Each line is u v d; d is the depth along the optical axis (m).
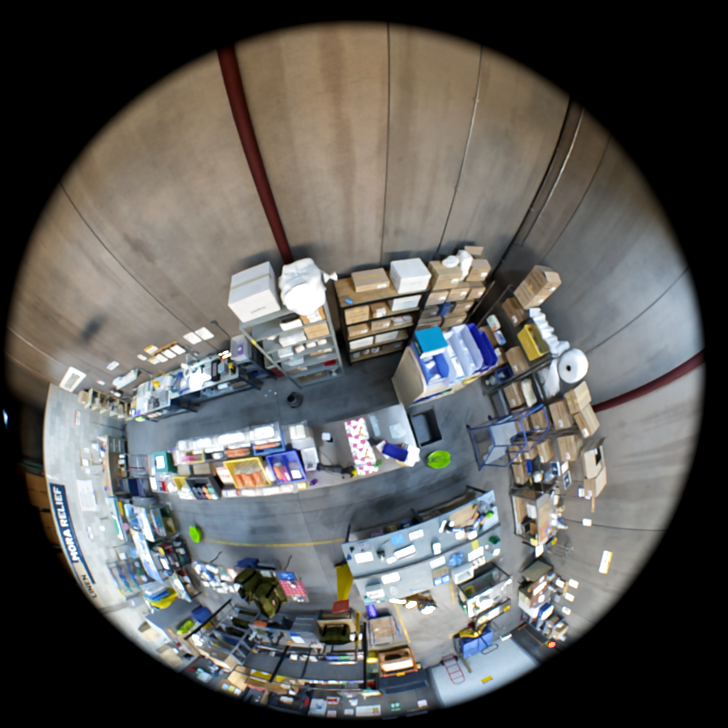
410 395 2.872
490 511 2.051
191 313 2.188
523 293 2.010
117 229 0.628
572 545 1.115
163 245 1.164
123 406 3.311
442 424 3.473
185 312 2.118
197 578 2.054
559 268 1.587
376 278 2.269
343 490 3.136
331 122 0.729
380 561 1.968
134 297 1.422
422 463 3.243
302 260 1.682
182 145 0.421
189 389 2.952
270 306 1.699
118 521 1.656
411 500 3.008
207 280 1.860
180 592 1.379
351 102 0.554
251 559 2.467
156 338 2.229
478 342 2.237
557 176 0.748
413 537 2.087
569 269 1.420
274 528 2.849
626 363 0.824
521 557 2.104
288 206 1.442
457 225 1.991
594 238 0.795
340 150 1.011
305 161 1.050
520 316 2.292
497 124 0.527
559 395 2.141
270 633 1.124
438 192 1.524
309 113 0.608
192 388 2.957
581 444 1.467
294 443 2.312
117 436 3.238
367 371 3.904
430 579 1.759
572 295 1.530
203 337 2.729
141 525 1.819
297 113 0.584
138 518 1.895
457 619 1.616
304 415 3.643
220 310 2.388
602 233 0.636
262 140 0.736
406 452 2.119
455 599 1.952
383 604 2.106
